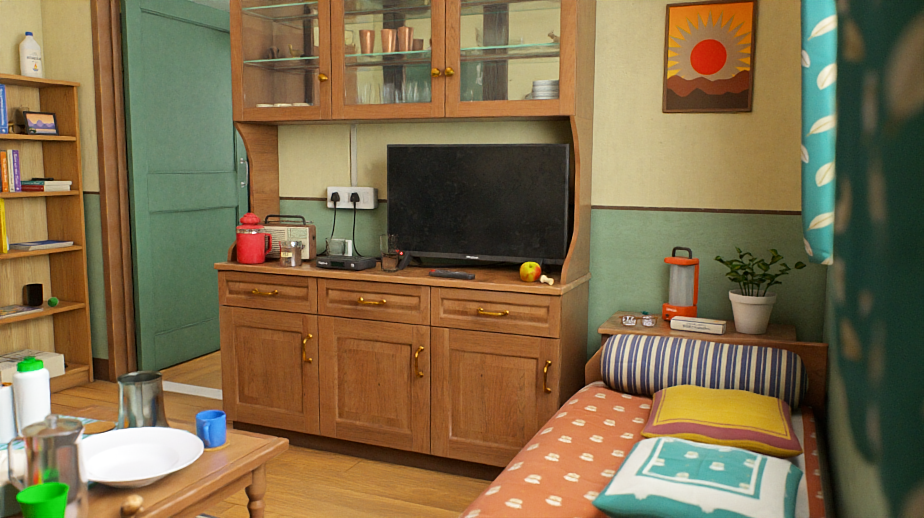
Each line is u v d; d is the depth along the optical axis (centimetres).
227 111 457.0
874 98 42.7
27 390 185.3
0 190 352.6
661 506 139.4
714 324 243.8
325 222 329.9
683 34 263.1
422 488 266.7
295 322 293.0
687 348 219.3
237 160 466.6
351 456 295.4
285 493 261.9
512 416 261.6
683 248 260.9
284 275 292.6
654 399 203.9
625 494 143.1
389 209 294.8
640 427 200.2
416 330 272.5
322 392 291.7
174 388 381.1
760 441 173.6
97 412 213.0
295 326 293.3
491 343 261.5
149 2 392.6
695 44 262.0
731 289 266.8
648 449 159.9
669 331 248.4
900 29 34.5
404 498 258.7
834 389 197.2
